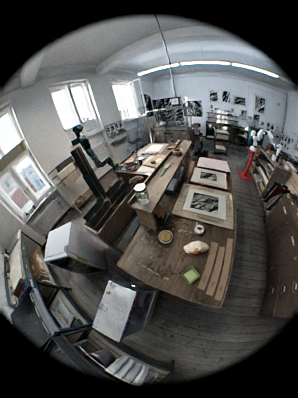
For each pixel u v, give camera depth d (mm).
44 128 1287
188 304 874
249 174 2257
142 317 620
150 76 3109
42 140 1366
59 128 1619
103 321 377
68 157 2009
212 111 3752
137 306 705
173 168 855
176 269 563
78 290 1114
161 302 963
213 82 2553
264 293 538
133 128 4019
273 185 1158
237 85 2002
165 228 787
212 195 898
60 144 1814
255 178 1987
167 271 565
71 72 935
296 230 427
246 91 1958
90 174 1522
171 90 3859
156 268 591
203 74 2412
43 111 1056
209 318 650
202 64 1597
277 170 1053
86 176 1449
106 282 1234
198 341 434
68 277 1273
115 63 1241
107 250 1631
